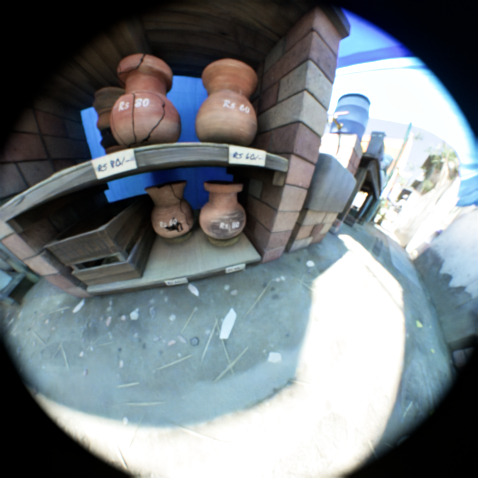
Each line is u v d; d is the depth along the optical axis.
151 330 0.175
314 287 0.331
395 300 0.221
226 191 0.267
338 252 0.526
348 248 0.578
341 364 0.120
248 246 0.414
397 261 0.513
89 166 0.051
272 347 0.186
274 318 0.248
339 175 0.238
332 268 0.413
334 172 0.223
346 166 0.341
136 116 0.074
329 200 0.305
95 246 0.130
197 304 0.262
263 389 0.108
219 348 0.179
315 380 0.107
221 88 0.100
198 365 0.141
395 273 0.378
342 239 0.682
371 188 0.677
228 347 0.183
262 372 0.139
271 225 0.302
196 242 0.403
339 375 0.100
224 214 0.303
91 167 0.054
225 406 0.078
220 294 0.297
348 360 0.121
